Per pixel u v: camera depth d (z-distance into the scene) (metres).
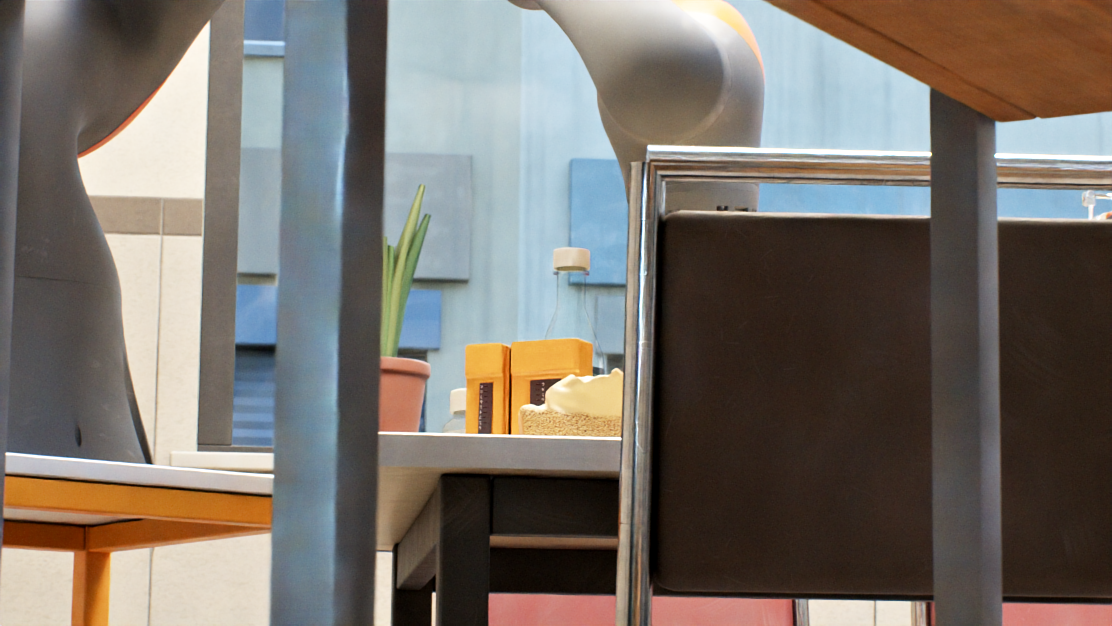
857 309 1.720
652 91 2.297
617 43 2.307
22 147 2.433
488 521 2.102
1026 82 1.241
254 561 3.717
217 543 3.715
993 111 1.293
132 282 3.758
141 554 3.704
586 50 2.323
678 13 2.309
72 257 2.452
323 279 0.872
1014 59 1.203
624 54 2.304
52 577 3.688
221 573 3.710
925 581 1.722
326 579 0.856
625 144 2.351
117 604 3.691
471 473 2.107
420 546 2.353
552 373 2.302
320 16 0.887
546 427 2.148
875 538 1.720
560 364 2.298
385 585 3.728
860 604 3.786
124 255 3.762
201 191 3.786
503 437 2.060
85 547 2.701
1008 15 1.136
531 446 2.061
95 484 2.330
